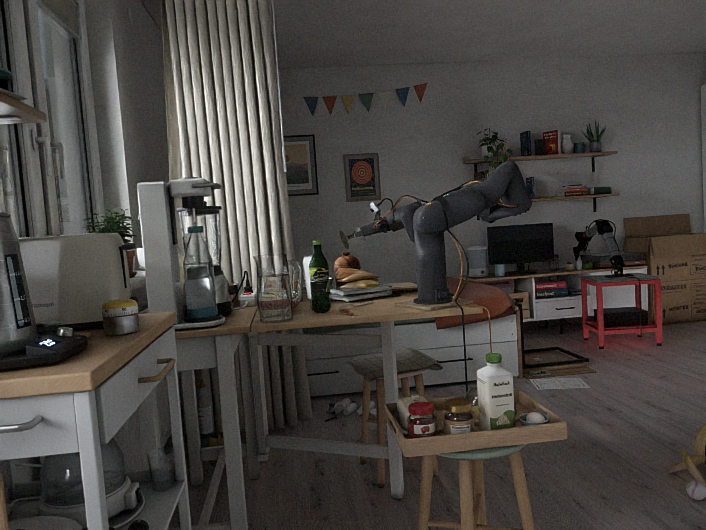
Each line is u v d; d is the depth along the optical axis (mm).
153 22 3419
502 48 4475
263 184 2769
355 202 4760
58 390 741
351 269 2122
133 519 1136
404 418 1486
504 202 1818
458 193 1667
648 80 4981
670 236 4691
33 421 731
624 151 4998
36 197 1855
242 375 2271
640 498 1953
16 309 821
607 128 4967
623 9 3779
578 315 4614
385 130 4749
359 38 3999
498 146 4549
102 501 770
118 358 860
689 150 5067
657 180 5051
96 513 765
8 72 1154
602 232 4260
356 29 3811
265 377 2751
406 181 4797
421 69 4750
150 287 1610
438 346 3389
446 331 3388
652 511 1865
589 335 4528
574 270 4650
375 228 1988
